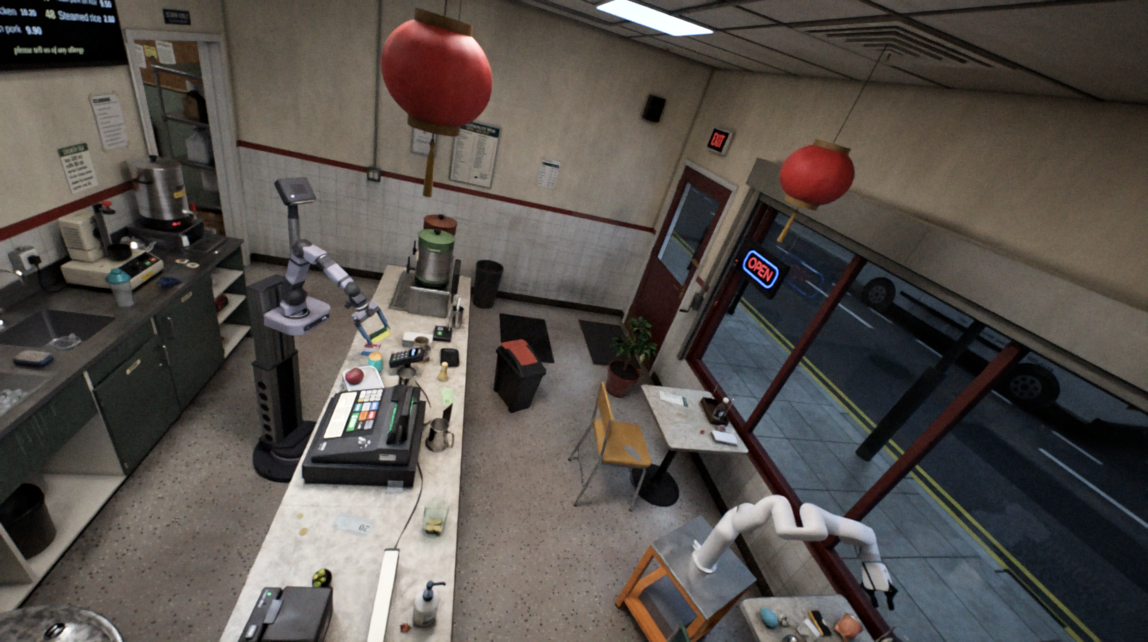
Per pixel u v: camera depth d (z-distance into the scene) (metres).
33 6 1.950
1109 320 1.371
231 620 1.246
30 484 1.899
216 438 2.739
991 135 1.897
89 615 1.239
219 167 3.926
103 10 2.306
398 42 0.928
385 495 1.694
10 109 1.975
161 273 2.589
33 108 2.077
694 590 2.031
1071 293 1.463
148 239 2.758
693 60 4.058
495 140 4.273
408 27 0.934
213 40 3.361
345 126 4.023
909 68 1.941
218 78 3.573
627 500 3.150
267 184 4.191
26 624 1.209
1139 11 0.896
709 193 4.014
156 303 2.358
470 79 0.965
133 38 2.596
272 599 1.212
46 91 2.128
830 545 2.450
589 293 5.420
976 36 1.311
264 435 2.627
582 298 5.444
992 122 1.900
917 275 2.074
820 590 2.390
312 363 3.516
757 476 2.956
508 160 4.406
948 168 2.048
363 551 1.497
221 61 3.520
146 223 2.735
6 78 1.940
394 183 4.361
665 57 4.112
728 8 1.848
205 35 3.257
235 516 2.374
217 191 4.497
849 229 2.327
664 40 3.351
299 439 2.707
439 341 2.636
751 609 1.898
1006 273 1.642
